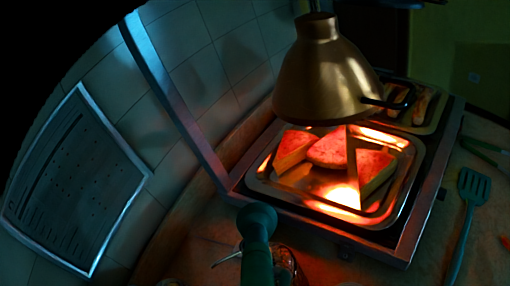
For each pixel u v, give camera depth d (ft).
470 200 1.736
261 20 1.336
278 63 1.876
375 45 4.546
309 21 0.692
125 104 0.942
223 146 1.811
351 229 1.560
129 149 1.130
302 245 1.771
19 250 0.618
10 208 0.433
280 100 1.066
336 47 0.826
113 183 1.162
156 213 1.629
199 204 1.885
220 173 1.581
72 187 0.882
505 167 1.834
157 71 0.752
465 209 1.747
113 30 0.369
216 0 0.846
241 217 0.686
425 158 1.674
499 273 1.594
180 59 1.064
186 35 0.943
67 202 0.887
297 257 1.750
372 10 3.511
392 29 3.901
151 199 1.530
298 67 0.892
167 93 0.895
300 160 1.714
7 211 0.407
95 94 0.692
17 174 0.382
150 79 0.771
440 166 1.648
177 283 1.270
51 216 0.804
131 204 1.344
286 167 1.685
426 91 1.775
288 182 1.699
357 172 1.534
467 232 1.620
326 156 1.576
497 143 1.918
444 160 1.662
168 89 0.884
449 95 1.893
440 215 1.748
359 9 3.580
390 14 3.478
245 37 1.363
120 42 0.549
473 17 2.922
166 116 1.282
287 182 1.700
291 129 1.789
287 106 1.061
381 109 1.764
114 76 0.728
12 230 0.500
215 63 1.333
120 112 0.946
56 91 0.338
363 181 1.478
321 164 1.618
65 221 0.921
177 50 0.987
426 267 1.654
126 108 0.968
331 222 1.585
